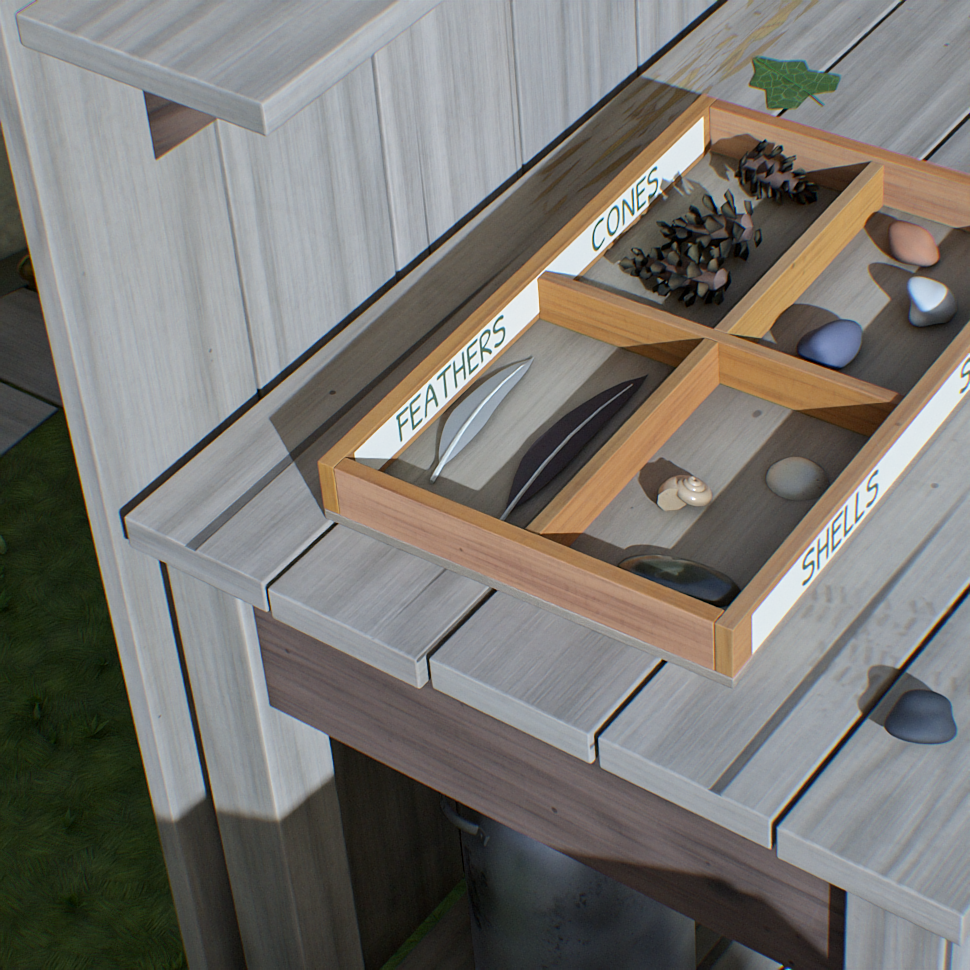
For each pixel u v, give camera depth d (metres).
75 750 2.550
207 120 1.485
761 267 1.738
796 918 1.475
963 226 1.750
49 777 2.526
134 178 1.528
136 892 2.411
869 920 1.417
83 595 2.712
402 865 2.091
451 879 2.169
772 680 1.470
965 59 1.920
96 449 1.587
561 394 1.656
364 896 2.058
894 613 1.502
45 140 1.454
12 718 2.588
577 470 1.601
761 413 1.628
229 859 1.824
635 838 1.526
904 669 1.481
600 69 1.911
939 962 1.401
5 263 3.145
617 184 1.756
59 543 2.774
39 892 2.420
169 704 1.746
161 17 1.385
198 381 1.647
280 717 1.708
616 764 1.451
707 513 1.564
